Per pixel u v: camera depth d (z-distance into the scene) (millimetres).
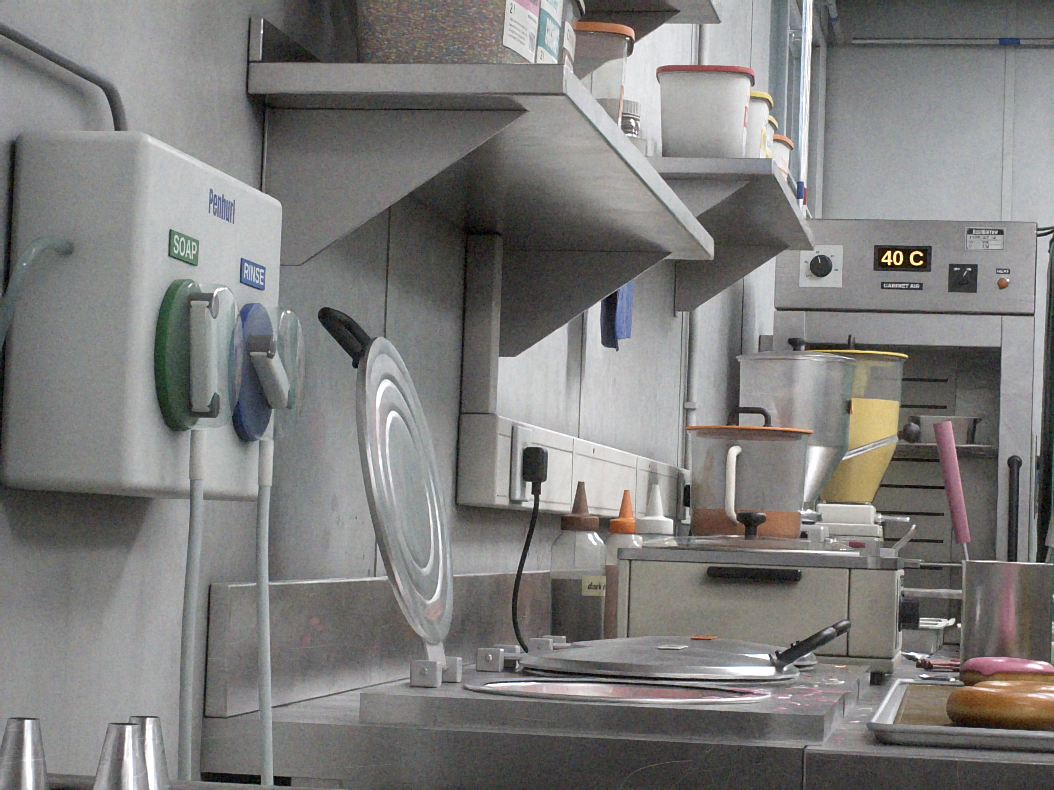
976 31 8854
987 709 1908
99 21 1644
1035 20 8821
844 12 8937
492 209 2614
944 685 2544
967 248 5524
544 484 3099
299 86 1962
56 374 1482
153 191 1494
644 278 4309
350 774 1881
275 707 2039
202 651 1900
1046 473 5537
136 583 1746
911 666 3183
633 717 1876
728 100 3892
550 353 3393
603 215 2629
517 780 1859
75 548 1626
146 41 1736
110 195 1483
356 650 2297
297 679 2099
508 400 3101
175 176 1534
